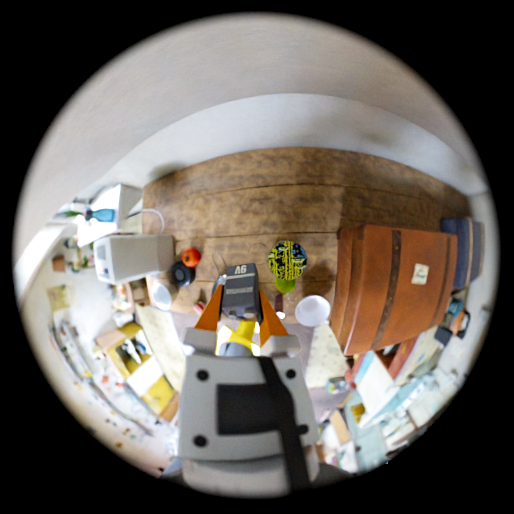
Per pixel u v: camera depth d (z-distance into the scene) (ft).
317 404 4.551
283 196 1.275
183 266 1.424
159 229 1.576
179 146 1.009
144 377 4.525
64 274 2.392
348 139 0.906
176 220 1.511
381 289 0.746
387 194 1.044
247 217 1.359
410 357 1.081
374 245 0.732
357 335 0.810
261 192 1.307
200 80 0.236
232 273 0.389
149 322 5.637
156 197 1.542
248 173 1.304
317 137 0.989
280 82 0.352
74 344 1.984
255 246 1.377
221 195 1.380
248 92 0.472
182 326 5.130
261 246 1.367
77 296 2.997
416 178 0.882
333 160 1.127
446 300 0.549
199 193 1.421
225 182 1.356
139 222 2.635
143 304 4.990
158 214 1.558
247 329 2.999
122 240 0.843
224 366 0.173
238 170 1.317
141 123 0.391
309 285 1.326
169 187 1.487
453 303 0.697
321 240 1.259
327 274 1.282
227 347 2.218
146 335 5.930
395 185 0.997
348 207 1.168
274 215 1.312
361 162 1.060
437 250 0.576
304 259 0.827
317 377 4.325
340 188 1.159
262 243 1.362
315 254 1.284
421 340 0.985
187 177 1.427
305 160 1.185
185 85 0.236
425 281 0.636
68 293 2.486
